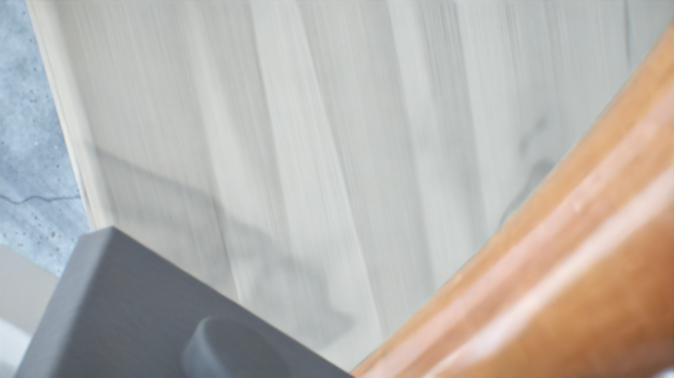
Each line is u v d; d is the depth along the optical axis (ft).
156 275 0.199
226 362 0.174
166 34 0.517
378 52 0.556
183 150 0.533
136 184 0.529
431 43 0.565
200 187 0.541
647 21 0.606
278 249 0.563
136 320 0.181
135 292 0.189
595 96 0.606
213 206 0.545
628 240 0.307
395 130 0.570
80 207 3.461
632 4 0.600
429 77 0.569
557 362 0.320
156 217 0.537
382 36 0.555
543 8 0.582
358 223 0.575
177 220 0.541
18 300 0.248
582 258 0.315
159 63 0.520
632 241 0.306
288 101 0.546
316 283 0.575
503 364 0.327
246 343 0.184
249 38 0.532
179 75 0.524
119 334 0.174
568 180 0.328
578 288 0.315
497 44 0.578
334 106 0.555
